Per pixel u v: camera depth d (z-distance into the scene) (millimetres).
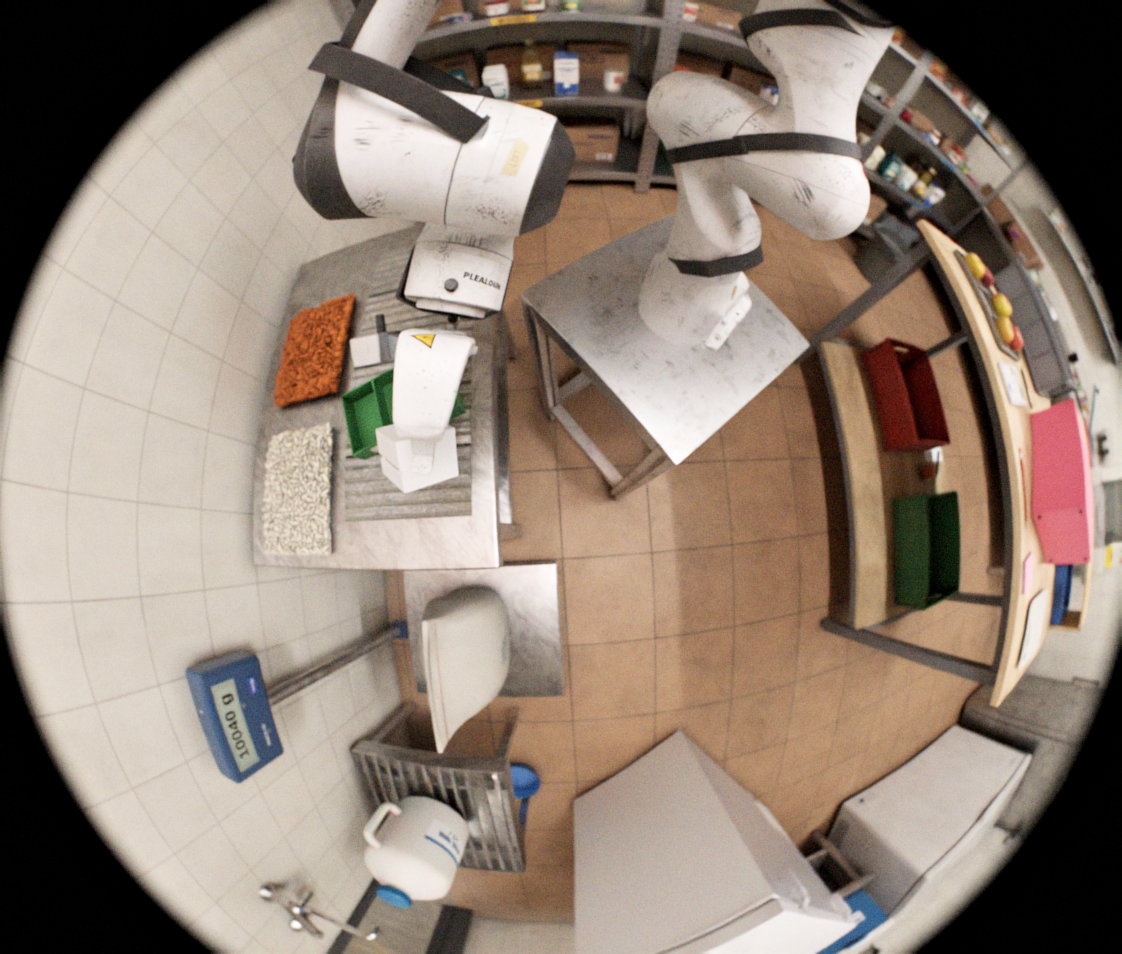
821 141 120
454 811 663
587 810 916
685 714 1066
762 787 1010
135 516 252
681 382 506
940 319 1239
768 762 1025
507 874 975
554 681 1014
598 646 1100
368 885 470
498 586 1048
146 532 274
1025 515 266
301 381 536
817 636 1081
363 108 80
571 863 984
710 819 587
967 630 1030
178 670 283
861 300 721
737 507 1140
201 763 244
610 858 637
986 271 281
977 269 285
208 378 408
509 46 573
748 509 1139
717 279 362
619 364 510
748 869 371
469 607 787
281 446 522
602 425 1176
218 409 445
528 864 985
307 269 598
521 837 706
